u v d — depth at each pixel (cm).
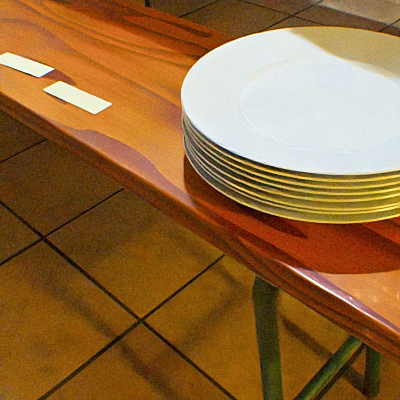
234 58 53.7
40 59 69.3
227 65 52.8
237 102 49.0
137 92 61.6
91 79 64.5
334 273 39.7
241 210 45.4
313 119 46.4
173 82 63.0
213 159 44.4
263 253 41.6
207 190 47.6
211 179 45.4
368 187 38.7
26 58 69.8
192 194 47.3
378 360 77.5
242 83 51.4
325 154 41.7
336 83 50.9
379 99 48.4
